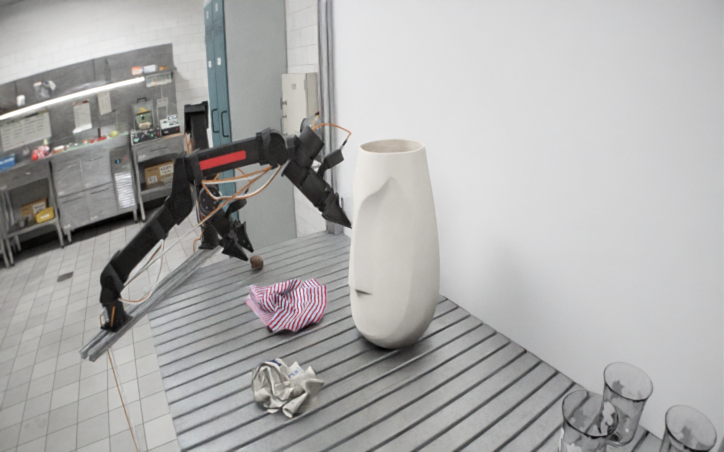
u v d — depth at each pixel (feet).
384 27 3.630
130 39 14.351
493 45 2.695
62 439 5.884
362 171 2.735
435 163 3.484
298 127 8.626
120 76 14.526
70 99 13.556
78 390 6.980
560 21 2.221
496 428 2.415
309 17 7.893
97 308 9.700
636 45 1.867
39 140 13.195
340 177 4.890
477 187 3.145
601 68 2.084
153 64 15.235
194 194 3.187
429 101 3.373
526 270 2.910
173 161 16.132
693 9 1.545
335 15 4.261
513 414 2.502
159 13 14.718
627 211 2.158
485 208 3.123
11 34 11.285
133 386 7.189
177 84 16.118
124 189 14.618
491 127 2.896
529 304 2.947
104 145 13.677
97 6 13.106
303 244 4.833
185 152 3.120
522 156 2.726
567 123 2.371
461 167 3.241
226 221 4.100
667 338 2.072
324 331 3.328
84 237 14.535
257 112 9.152
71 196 13.354
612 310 2.370
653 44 1.783
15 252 13.502
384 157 2.629
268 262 4.446
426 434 2.405
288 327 3.277
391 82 3.731
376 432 2.429
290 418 2.526
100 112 14.480
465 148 3.159
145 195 16.650
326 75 4.514
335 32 4.334
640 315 2.206
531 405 2.557
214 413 2.543
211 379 2.825
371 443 2.358
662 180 1.933
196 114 4.188
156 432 6.255
